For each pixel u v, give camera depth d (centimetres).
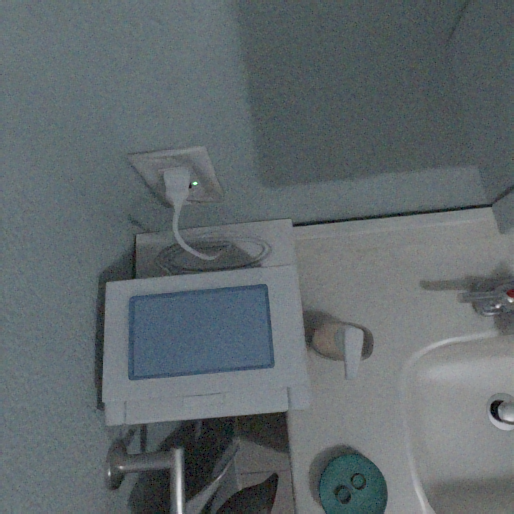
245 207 47.0
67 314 34.4
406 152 37.2
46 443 29.7
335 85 27.0
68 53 22.4
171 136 31.2
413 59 25.2
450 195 49.0
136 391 35.2
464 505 57.5
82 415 35.3
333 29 22.3
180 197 34.8
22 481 26.7
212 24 21.3
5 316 26.6
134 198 41.9
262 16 21.1
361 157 37.4
